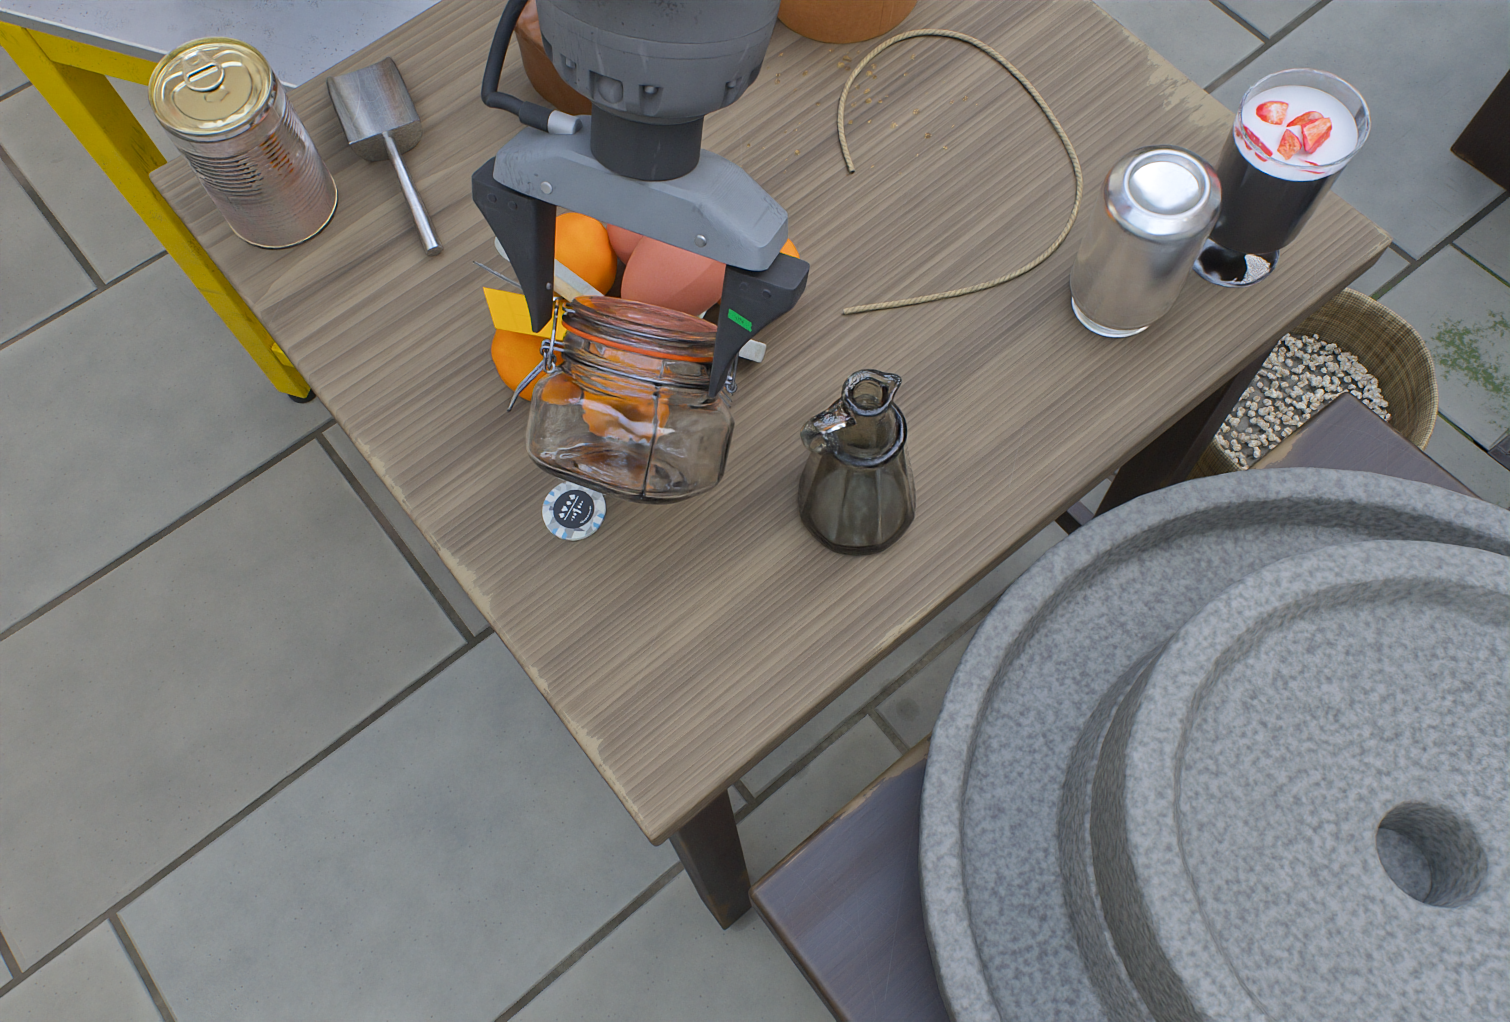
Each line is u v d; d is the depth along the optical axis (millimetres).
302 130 827
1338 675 668
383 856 1418
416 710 1482
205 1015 1364
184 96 785
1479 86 1758
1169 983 611
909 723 1448
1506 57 1774
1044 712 779
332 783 1453
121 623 1542
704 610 752
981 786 763
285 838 1431
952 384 805
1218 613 658
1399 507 787
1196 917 601
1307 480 795
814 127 890
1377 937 624
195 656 1521
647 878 1394
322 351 835
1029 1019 713
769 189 872
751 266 582
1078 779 732
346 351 835
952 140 880
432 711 1480
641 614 753
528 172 596
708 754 717
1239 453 1322
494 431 806
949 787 729
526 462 797
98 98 1170
